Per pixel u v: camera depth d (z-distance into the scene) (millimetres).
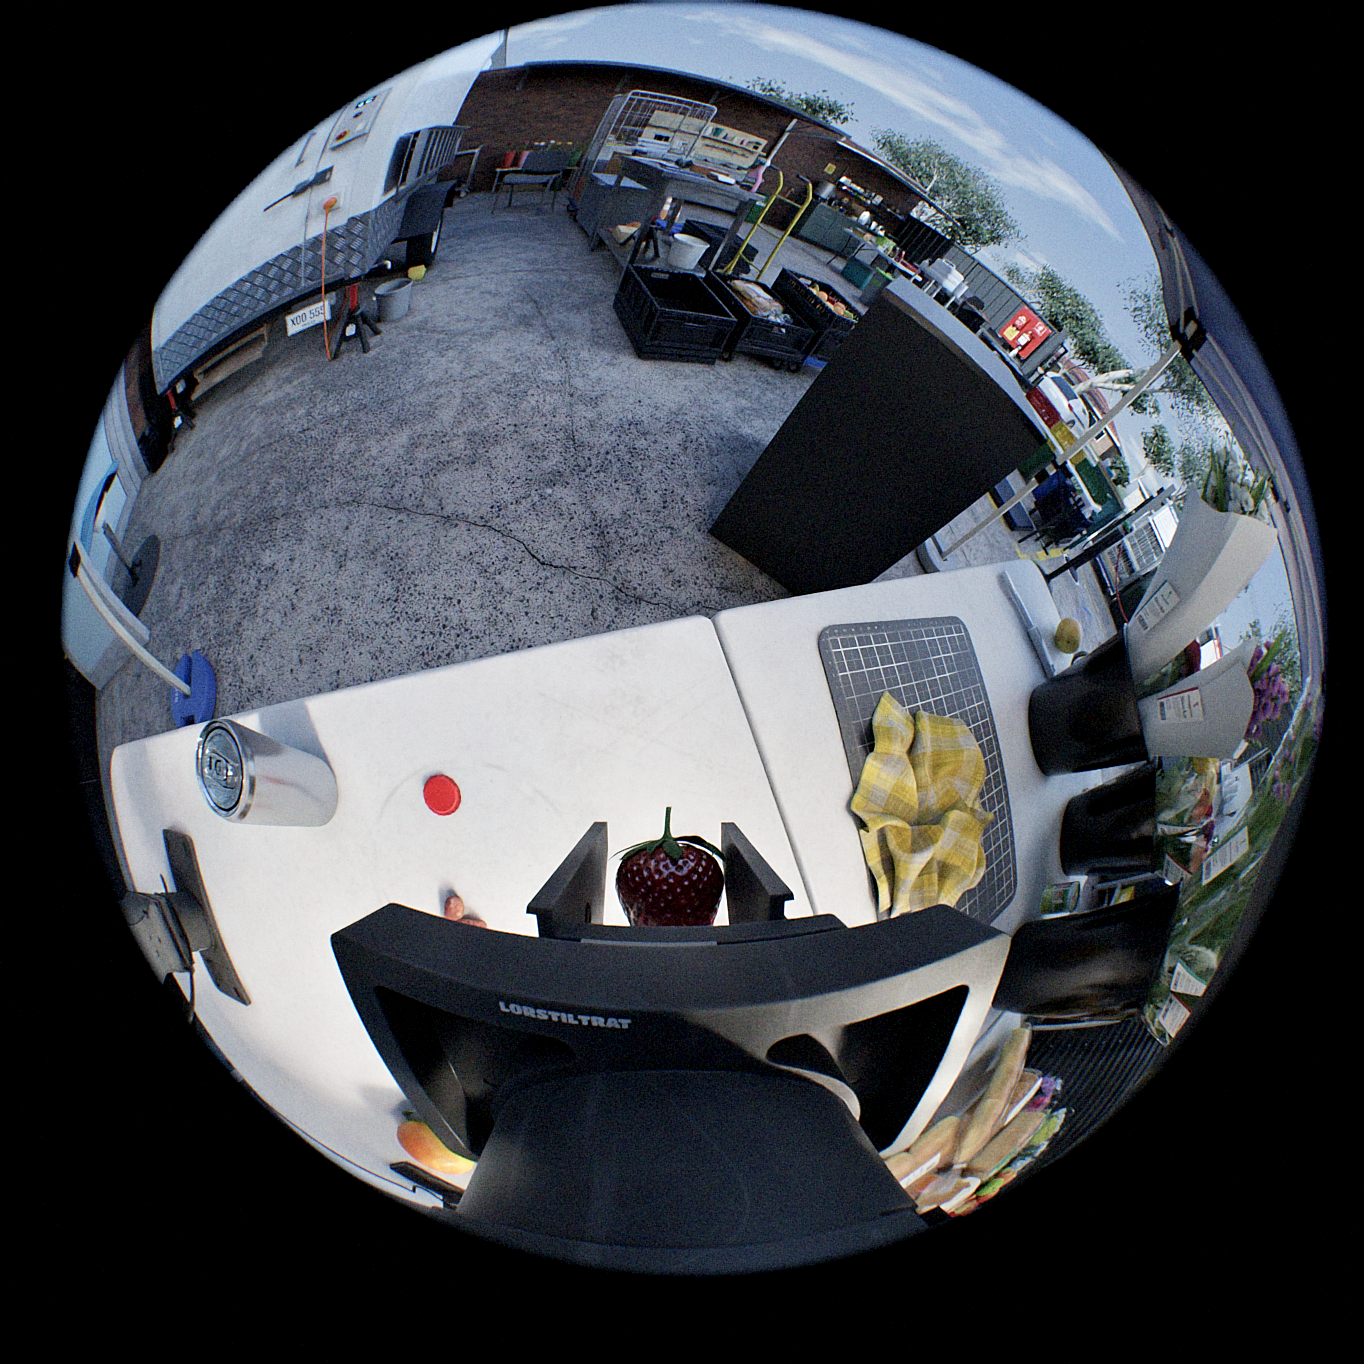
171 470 553
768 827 354
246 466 826
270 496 864
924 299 761
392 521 1037
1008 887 424
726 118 2244
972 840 361
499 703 315
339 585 914
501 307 1554
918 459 865
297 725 235
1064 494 2448
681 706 368
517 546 1160
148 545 439
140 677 368
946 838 380
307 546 896
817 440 969
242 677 686
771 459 1079
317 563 899
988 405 661
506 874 268
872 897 359
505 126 1532
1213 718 185
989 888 411
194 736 164
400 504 1063
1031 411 692
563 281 1807
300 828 206
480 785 287
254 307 473
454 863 256
